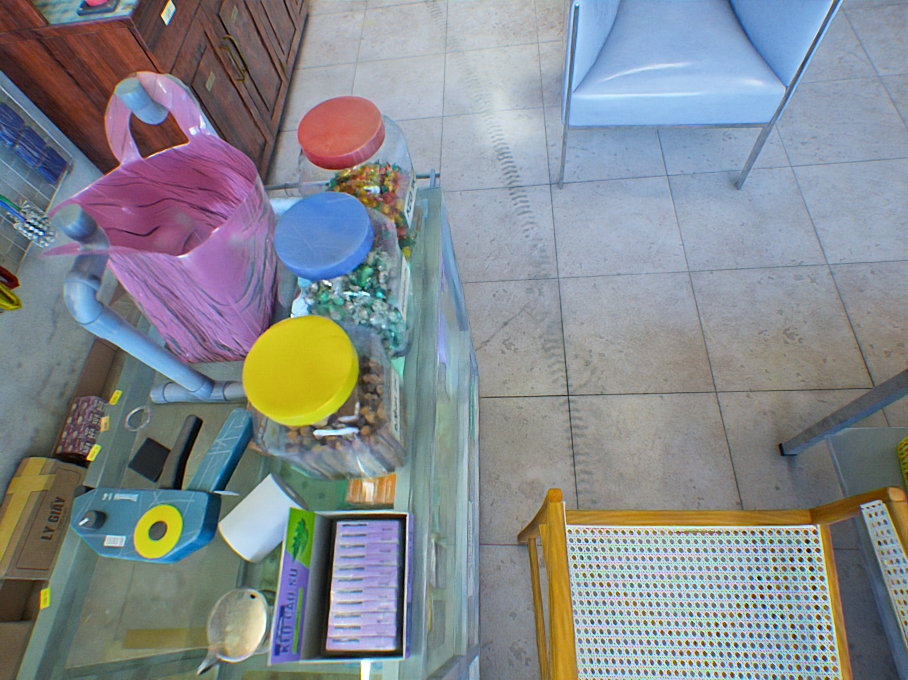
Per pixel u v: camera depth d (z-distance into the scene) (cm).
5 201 148.9
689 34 160.4
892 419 148.0
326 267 55.2
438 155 219.7
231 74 190.8
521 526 147.8
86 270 52.1
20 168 159.5
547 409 162.5
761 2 149.8
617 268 182.8
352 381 50.0
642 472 150.2
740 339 164.9
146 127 171.5
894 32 218.0
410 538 61.1
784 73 151.8
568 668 72.3
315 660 52.9
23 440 157.2
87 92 159.9
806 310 166.4
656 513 106.2
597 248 187.7
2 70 153.8
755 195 189.4
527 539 135.5
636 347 168.2
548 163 209.5
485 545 146.7
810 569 99.1
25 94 161.1
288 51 243.6
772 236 180.6
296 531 54.7
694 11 164.6
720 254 180.0
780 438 149.6
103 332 54.3
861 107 201.8
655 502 146.1
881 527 80.6
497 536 147.4
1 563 141.2
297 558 54.3
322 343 50.9
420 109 234.4
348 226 57.5
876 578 112.8
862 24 222.7
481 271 189.7
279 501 59.9
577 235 191.5
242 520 59.2
